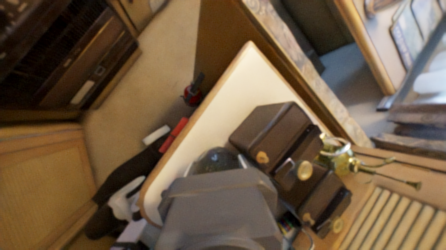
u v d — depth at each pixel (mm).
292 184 187
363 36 477
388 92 584
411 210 220
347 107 744
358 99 720
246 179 109
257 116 212
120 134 875
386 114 577
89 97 681
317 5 971
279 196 243
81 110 675
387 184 256
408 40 540
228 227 72
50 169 609
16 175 492
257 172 117
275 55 257
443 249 182
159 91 909
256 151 160
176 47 903
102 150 857
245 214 80
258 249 64
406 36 532
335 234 270
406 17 515
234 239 63
